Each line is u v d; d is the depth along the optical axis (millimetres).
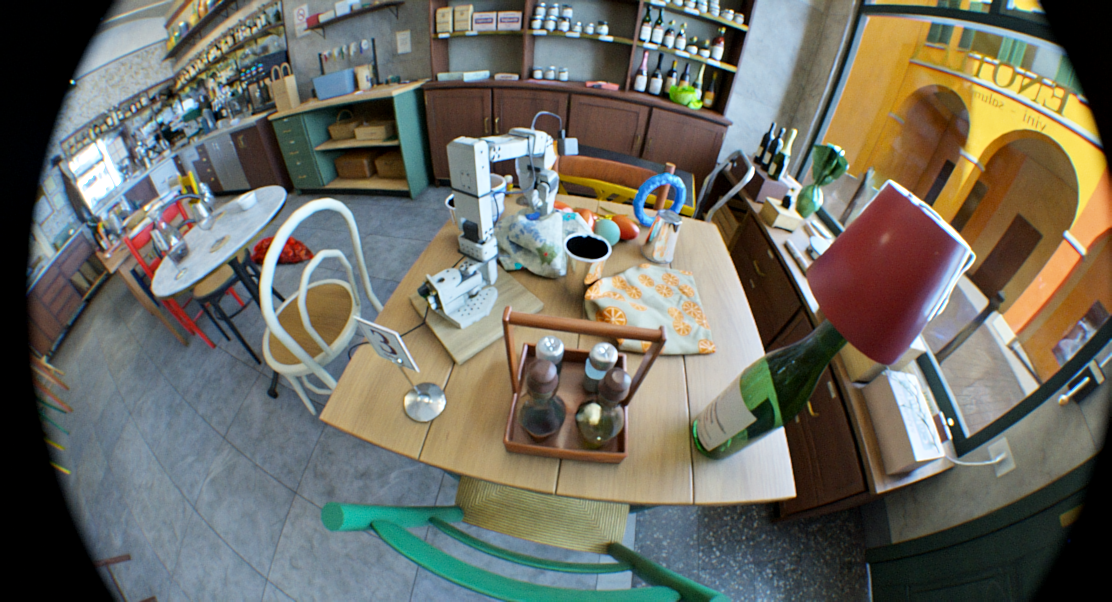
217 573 326
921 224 99
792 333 1035
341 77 1517
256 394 911
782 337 1093
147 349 753
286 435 843
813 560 705
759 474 335
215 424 731
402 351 264
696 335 494
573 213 607
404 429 337
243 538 488
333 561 589
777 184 1415
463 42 1736
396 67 1869
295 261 1518
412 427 341
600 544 484
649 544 815
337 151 2123
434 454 323
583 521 518
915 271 107
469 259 446
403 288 507
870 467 503
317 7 1310
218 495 541
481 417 368
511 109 1806
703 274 630
